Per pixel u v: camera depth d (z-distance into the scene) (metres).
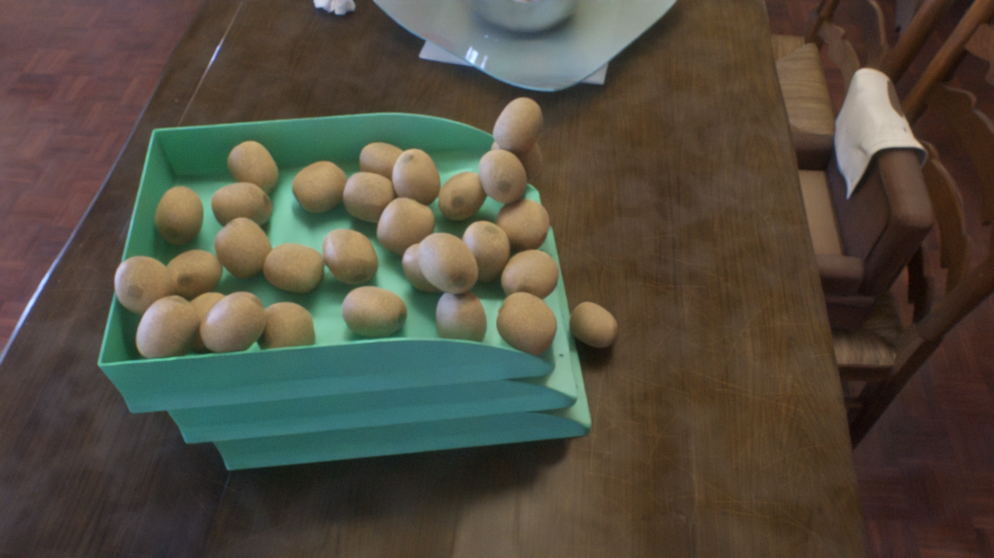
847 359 1.133
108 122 2.100
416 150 0.672
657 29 1.095
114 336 0.573
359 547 0.650
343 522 0.663
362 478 0.687
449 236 0.587
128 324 0.600
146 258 0.584
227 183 0.734
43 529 0.658
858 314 1.097
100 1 2.451
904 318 1.714
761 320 0.792
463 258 0.574
